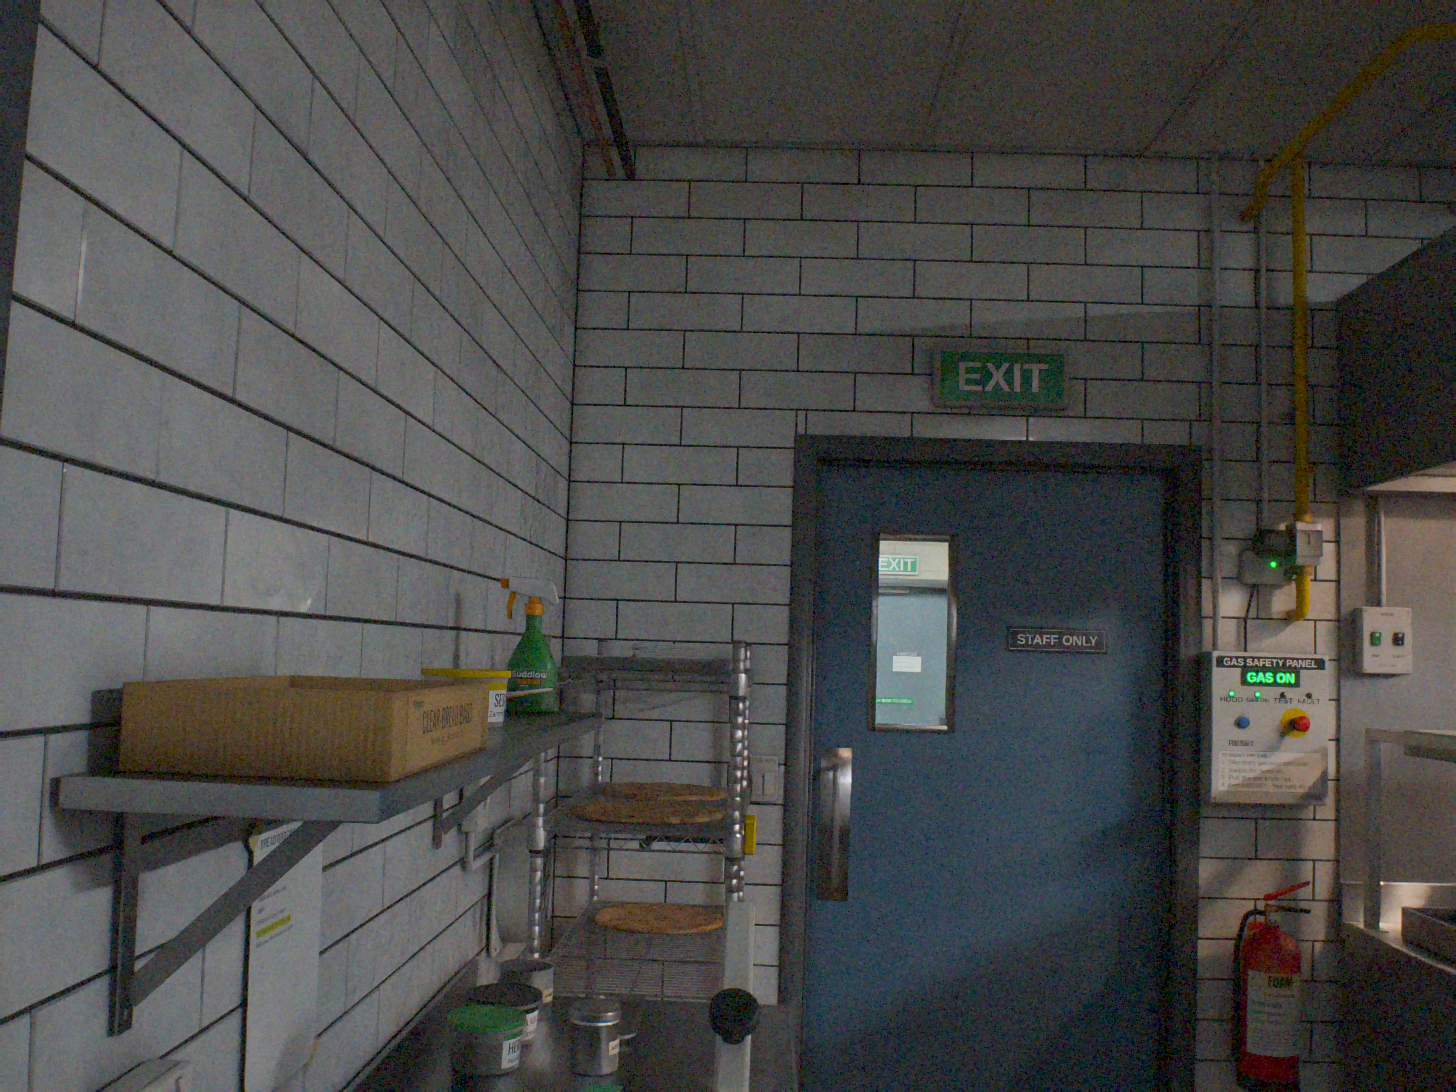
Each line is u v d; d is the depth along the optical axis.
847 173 3.474
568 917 3.346
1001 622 3.439
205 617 1.230
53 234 0.943
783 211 3.472
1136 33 2.779
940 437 3.408
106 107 1.011
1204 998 3.269
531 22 2.726
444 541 2.139
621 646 3.394
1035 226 3.446
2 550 0.892
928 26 2.790
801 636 3.373
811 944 3.390
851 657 3.446
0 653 0.893
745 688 2.446
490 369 2.451
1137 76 2.987
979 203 3.454
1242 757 3.225
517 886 2.551
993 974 3.367
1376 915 3.139
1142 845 3.380
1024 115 3.235
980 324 3.428
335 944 1.640
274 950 1.405
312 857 1.515
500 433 2.555
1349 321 3.311
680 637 3.391
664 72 3.063
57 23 0.933
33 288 0.920
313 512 1.520
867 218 3.462
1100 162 3.451
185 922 1.198
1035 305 3.427
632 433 3.438
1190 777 3.309
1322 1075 3.243
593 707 3.384
